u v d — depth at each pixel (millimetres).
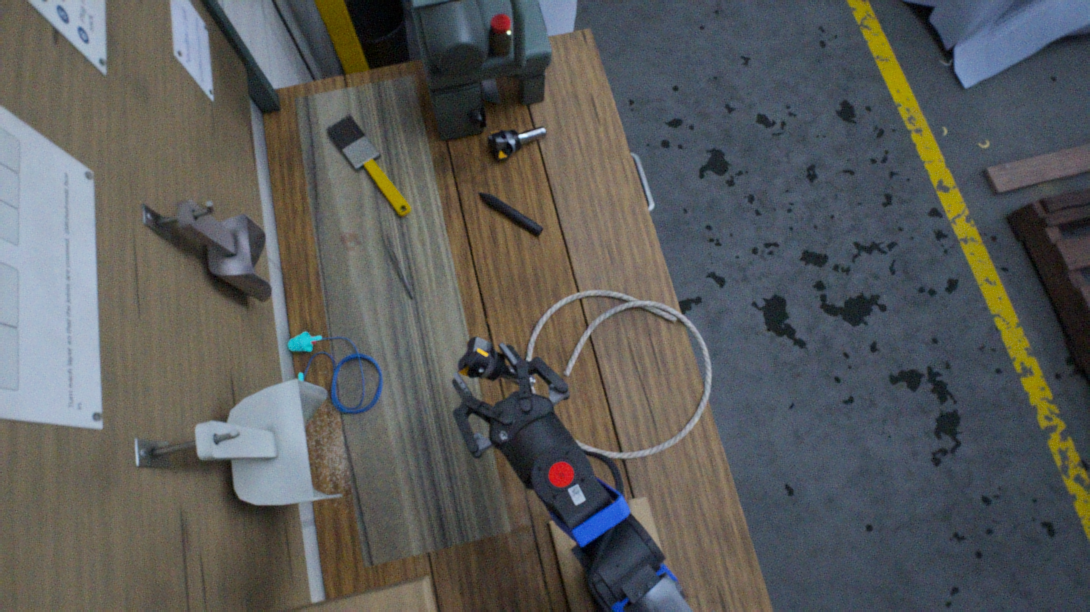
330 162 1018
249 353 707
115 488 419
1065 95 2121
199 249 636
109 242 477
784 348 1845
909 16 2203
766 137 2049
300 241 981
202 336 600
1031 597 1655
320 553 851
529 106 1057
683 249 1930
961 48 2076
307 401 697
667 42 2150
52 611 339
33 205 395
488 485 877
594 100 1062
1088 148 2039
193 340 580
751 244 1939
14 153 387
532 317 951
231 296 692
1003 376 1831
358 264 968
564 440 640
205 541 519
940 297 1899
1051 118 2093
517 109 1055
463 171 1020
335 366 922
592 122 1049
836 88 2109
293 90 1059
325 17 1460
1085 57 2170
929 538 1697
